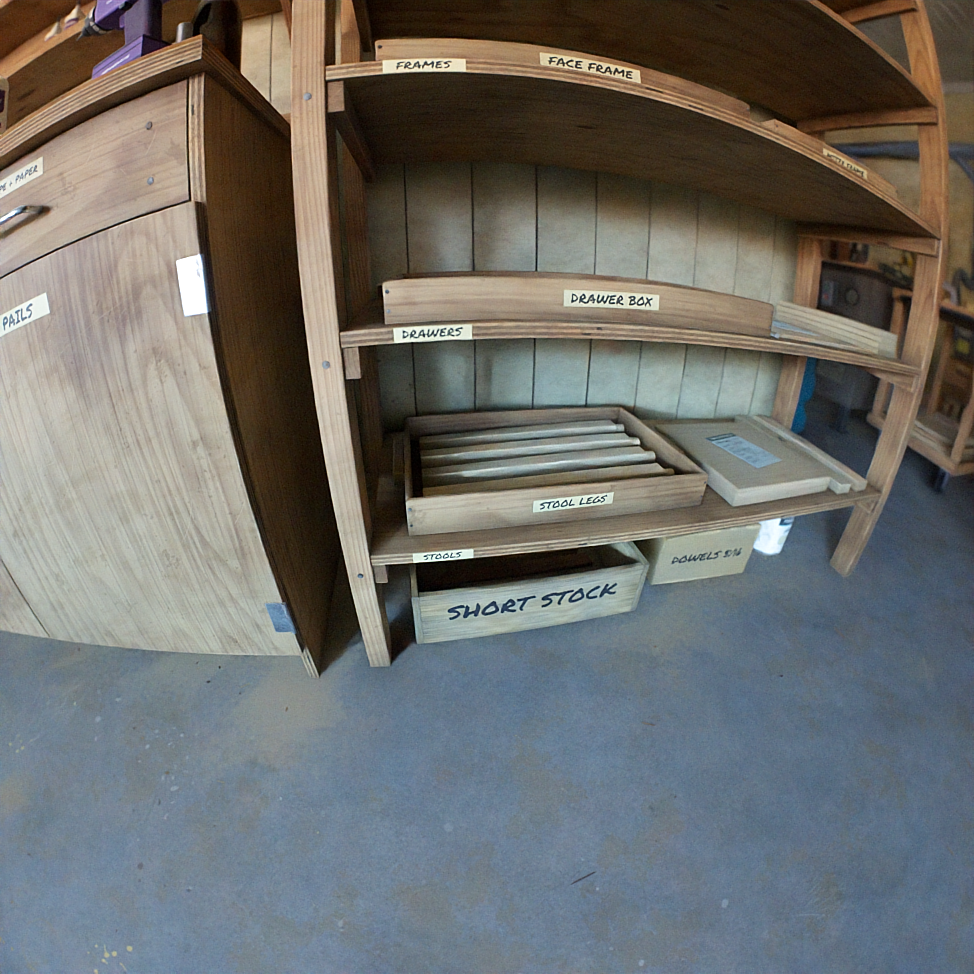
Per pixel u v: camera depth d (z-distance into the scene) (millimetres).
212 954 256
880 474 670
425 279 444
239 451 456
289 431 646
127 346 368
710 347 968
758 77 490
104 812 387
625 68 326
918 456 1409
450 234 800
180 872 346
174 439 428
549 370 968
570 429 856
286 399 635
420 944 312
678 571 836
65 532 467
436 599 699
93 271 319
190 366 392
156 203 315
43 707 515
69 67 365
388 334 441
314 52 276
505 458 792
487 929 328
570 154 612
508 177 747
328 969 272
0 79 164
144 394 397
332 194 379
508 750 558
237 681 656
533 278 451
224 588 539
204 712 590
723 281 881
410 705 634
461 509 609
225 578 531
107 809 393
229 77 291
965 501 1009
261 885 358
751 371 1009
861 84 326
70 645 665
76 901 245
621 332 462
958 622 553
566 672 679
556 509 628
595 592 748
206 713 589
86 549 485
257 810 455
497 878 389
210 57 240
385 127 471
